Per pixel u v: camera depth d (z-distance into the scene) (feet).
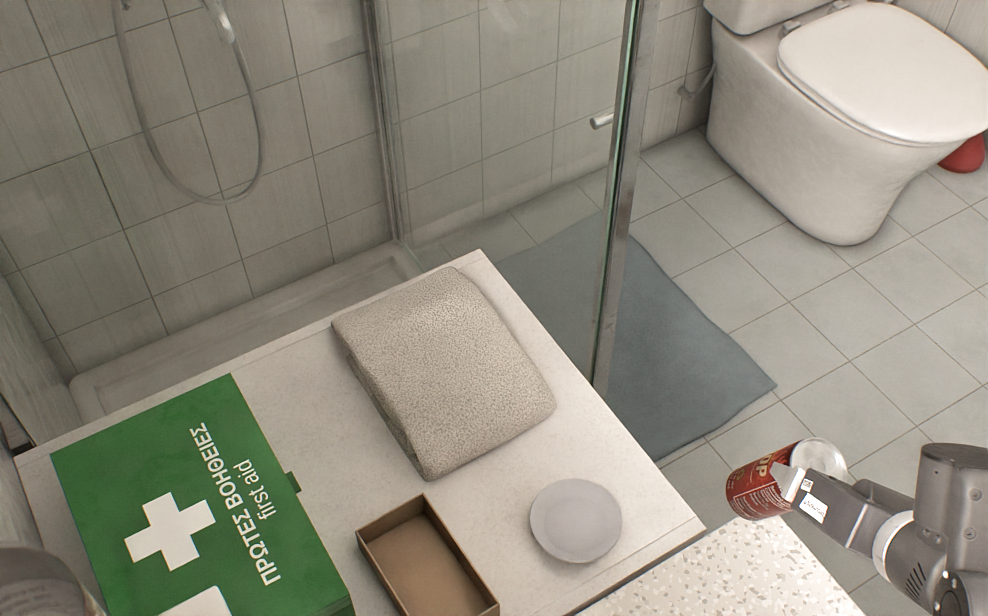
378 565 3.005
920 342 7.368
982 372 7.195
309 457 3.371
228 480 3.000
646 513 3.233
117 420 3.469
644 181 8.451
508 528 3.203
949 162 8.459
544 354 3.635
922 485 2.089
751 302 7.617
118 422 3.464
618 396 7.071
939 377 7.170
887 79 6.886
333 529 3.204
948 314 7.531
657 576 3.097
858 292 7.672
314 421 3.461
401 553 3.144
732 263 7.866
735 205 8.266
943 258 7.884
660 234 8.066
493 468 3.340
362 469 3.341
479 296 3.606
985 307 7.571
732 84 7.873
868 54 7.061
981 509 1.949
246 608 2.750
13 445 3.368
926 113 6.667
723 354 7.290
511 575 3.103
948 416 6.963
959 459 2.039
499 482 3.307
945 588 1.916
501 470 3.335
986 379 7.157
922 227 8.096
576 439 3.409
